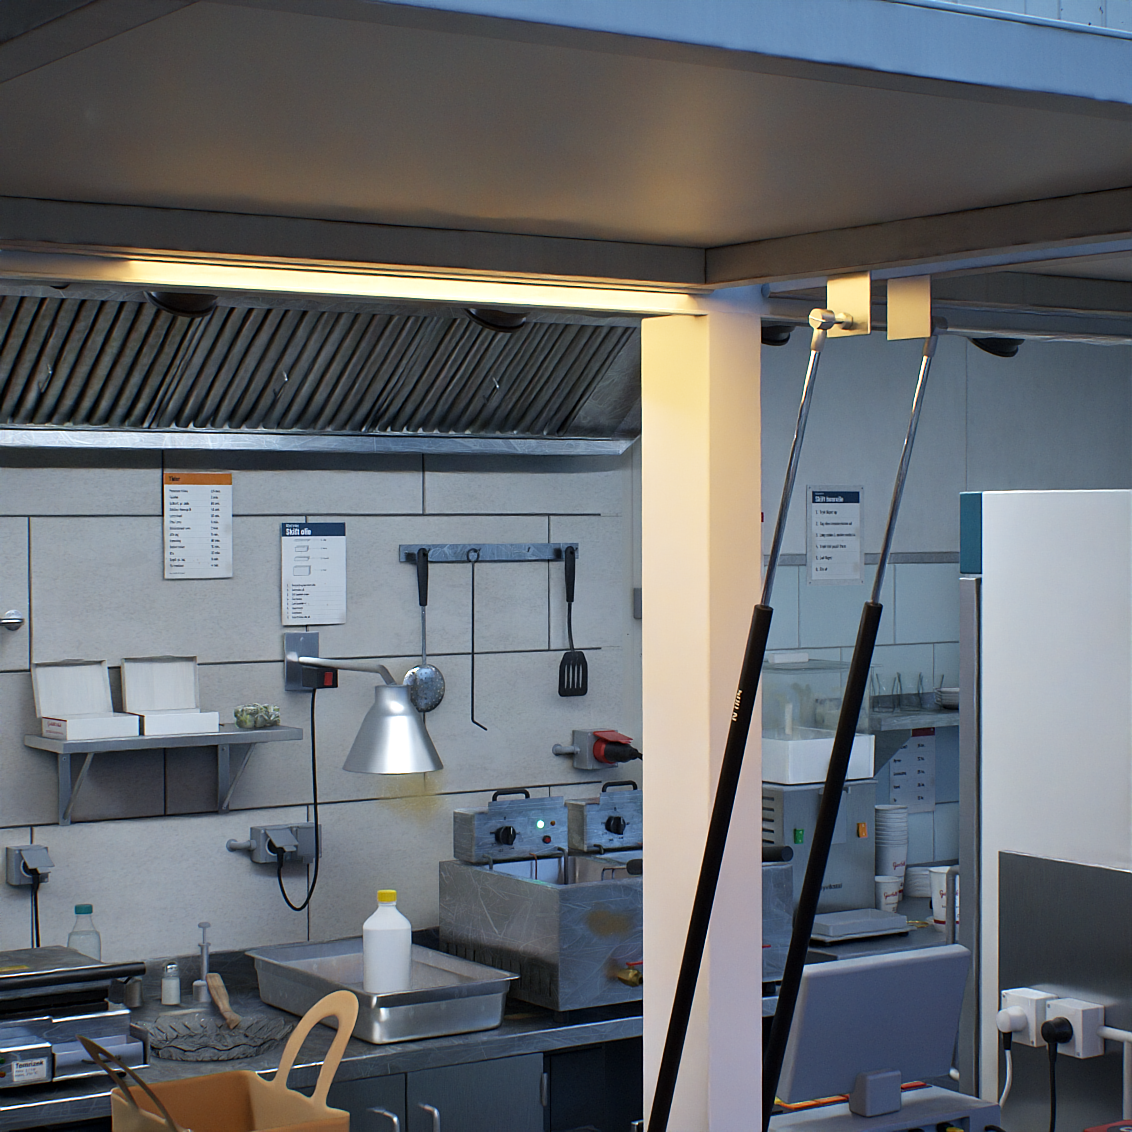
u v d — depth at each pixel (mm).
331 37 1279
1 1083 3884
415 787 5055
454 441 4954
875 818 5644
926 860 5886
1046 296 2586
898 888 5383
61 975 3939
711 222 2117
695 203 1983
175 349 4444
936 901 5219
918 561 5857
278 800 4889
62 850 4629
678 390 2435
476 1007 4389
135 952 4717
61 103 1488
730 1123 2423
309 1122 2607
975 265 2171
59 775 4606
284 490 4887
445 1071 4327
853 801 5253
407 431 4930
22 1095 3923
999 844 3538
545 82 1415
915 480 5848
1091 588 3377
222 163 1751
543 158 1726
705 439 2398
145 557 4717
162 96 1463
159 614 4736
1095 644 3372
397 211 2039
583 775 5310
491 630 5171
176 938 4766
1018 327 2638
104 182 1854
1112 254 2047
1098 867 3342
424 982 4695
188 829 4778
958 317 2588
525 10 1064
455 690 5122
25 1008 4018
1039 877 3439
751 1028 2437
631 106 1500
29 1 1077
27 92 1448
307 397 4709
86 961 4112
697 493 2410
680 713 2439
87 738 4464
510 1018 4525
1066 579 3417
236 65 1360
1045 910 3430
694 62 1158
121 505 4688
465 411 4953
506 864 4778
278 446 4727
